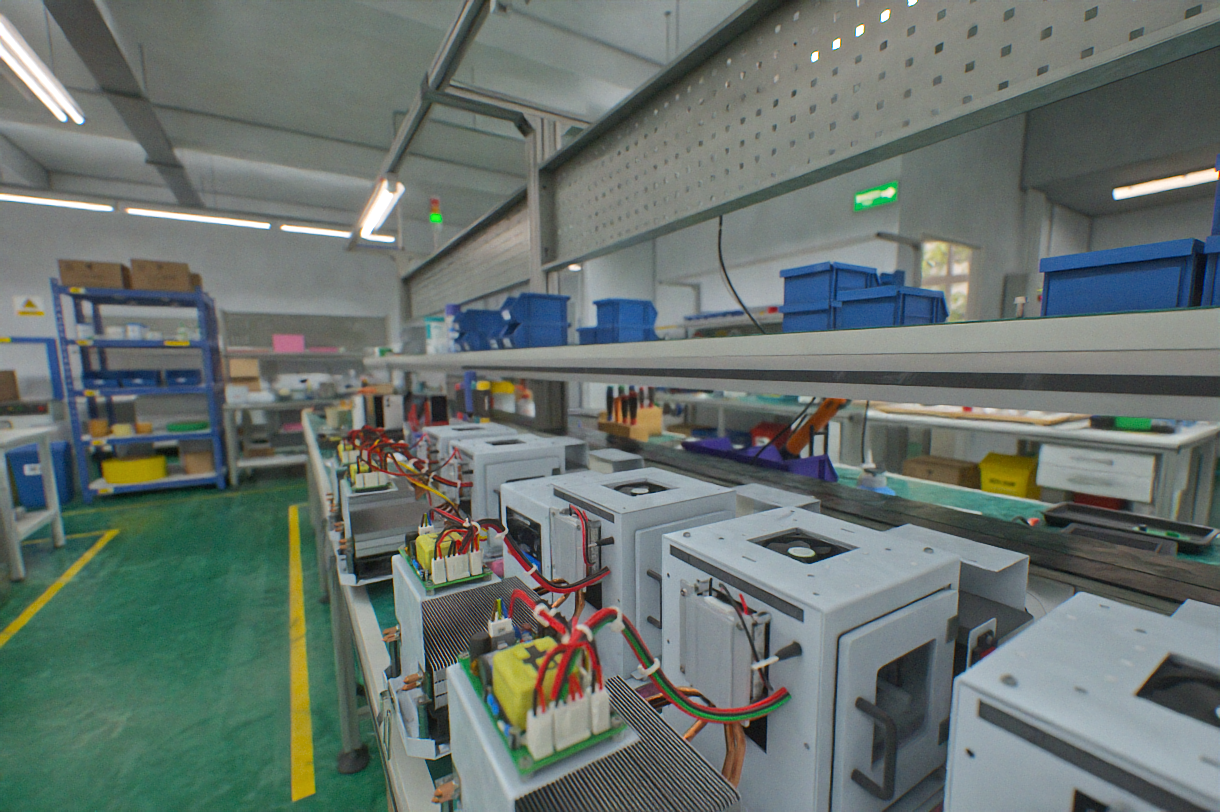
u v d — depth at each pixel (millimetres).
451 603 483
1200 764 168
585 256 1378
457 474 771
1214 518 3597
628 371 778
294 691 1786
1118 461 2280
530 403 2274
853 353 469
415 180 5594
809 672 285
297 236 7220
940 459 3388
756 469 1010
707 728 366
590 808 263
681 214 1017
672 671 397
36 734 1589
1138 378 311
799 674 291
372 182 6375
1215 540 899
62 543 3218
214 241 6744
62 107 3122
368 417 2353
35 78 2804
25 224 5841
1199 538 898
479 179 5921
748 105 919
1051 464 2485
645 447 1275
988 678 214
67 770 1447
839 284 838
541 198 1563
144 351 6259
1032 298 4668
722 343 610
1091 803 184
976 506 1116
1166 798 166
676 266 5869
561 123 1578
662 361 707
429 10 3009
